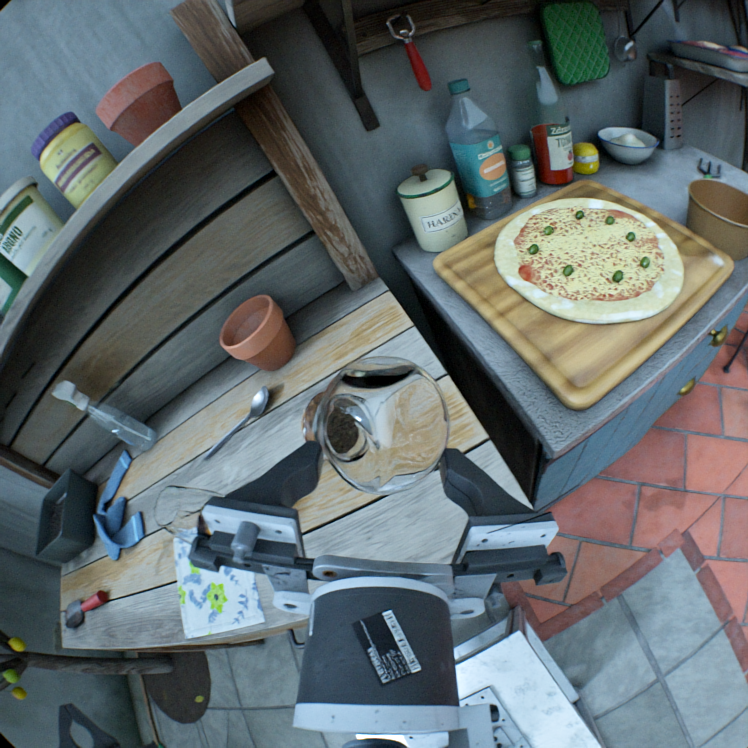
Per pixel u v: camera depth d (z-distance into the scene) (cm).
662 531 74.7
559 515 94.7
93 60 20.4
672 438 88.4
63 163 22.2
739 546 55.9
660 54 36.5
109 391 61.2
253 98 32.0
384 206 57.7
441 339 76.3
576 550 85.9
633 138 47.0
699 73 41.8
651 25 32.2
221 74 27.8
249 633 33.1
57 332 44.0
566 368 33.3
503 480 32.7
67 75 19.6
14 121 18.7
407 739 39.3
